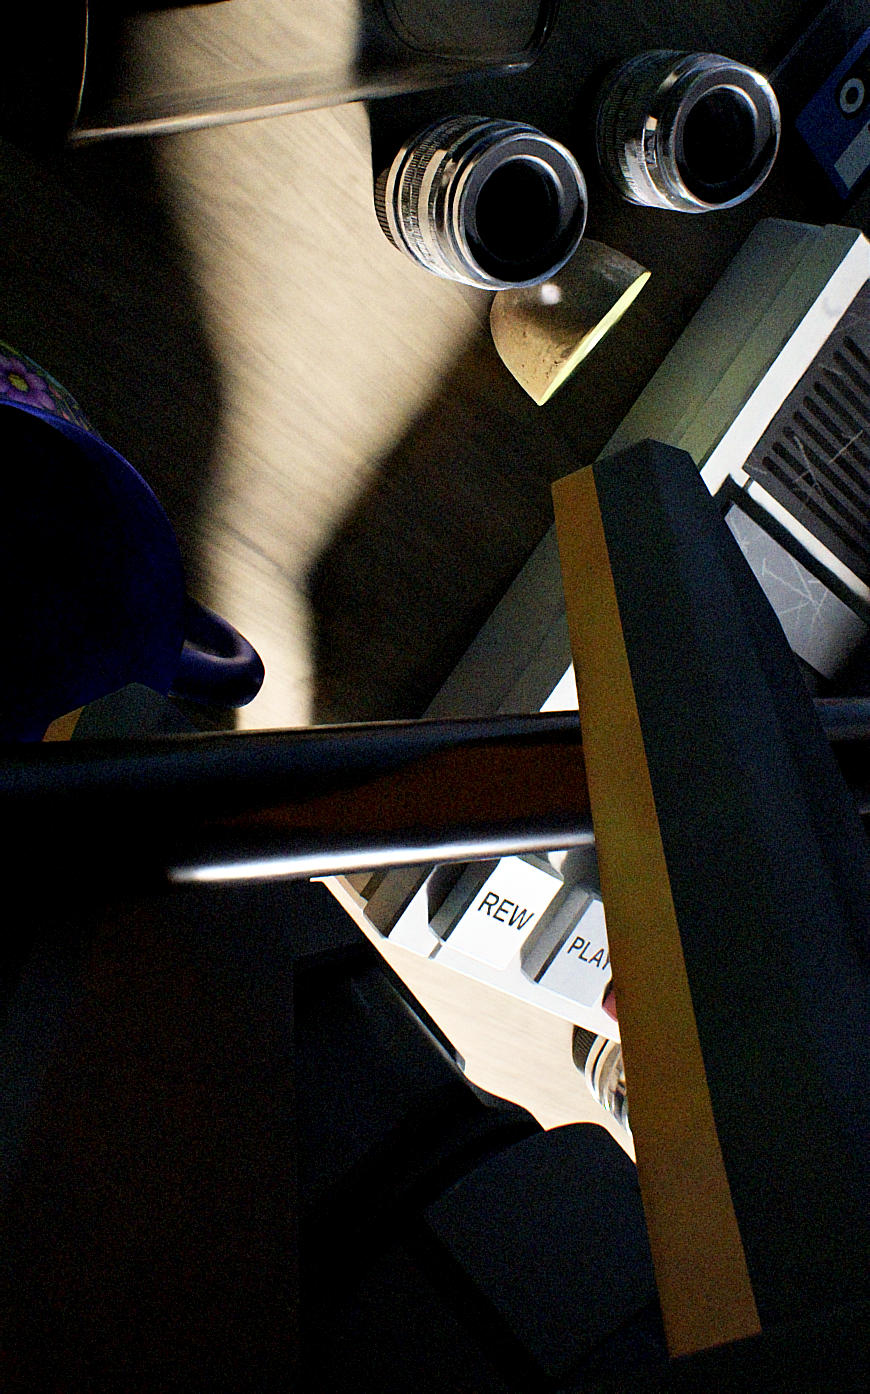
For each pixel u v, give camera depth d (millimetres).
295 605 428
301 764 83
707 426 435
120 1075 75
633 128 400
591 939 452
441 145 373
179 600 274
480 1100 314
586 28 423
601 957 457
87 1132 70
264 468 409
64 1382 62
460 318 429
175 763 80
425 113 403
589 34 424
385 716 459
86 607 325
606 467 88
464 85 407
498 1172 292
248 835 80
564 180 378
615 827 60
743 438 435
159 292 377
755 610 81
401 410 428
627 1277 277
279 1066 90
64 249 360
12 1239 62
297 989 318
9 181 348
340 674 445
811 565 468
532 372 402
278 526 417
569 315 390
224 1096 82
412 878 421
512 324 401
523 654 439
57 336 366
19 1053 70
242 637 340
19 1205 64
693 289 474
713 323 459
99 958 77
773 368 432
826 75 462
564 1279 275
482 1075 533
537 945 451
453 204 363
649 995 51
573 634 74
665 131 391
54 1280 64
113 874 77
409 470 436
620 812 61
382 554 440
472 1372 266
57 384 294
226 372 394
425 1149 308
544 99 422
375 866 85
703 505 82
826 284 434
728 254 478
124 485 270
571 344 390
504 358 413
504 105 416
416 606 452
